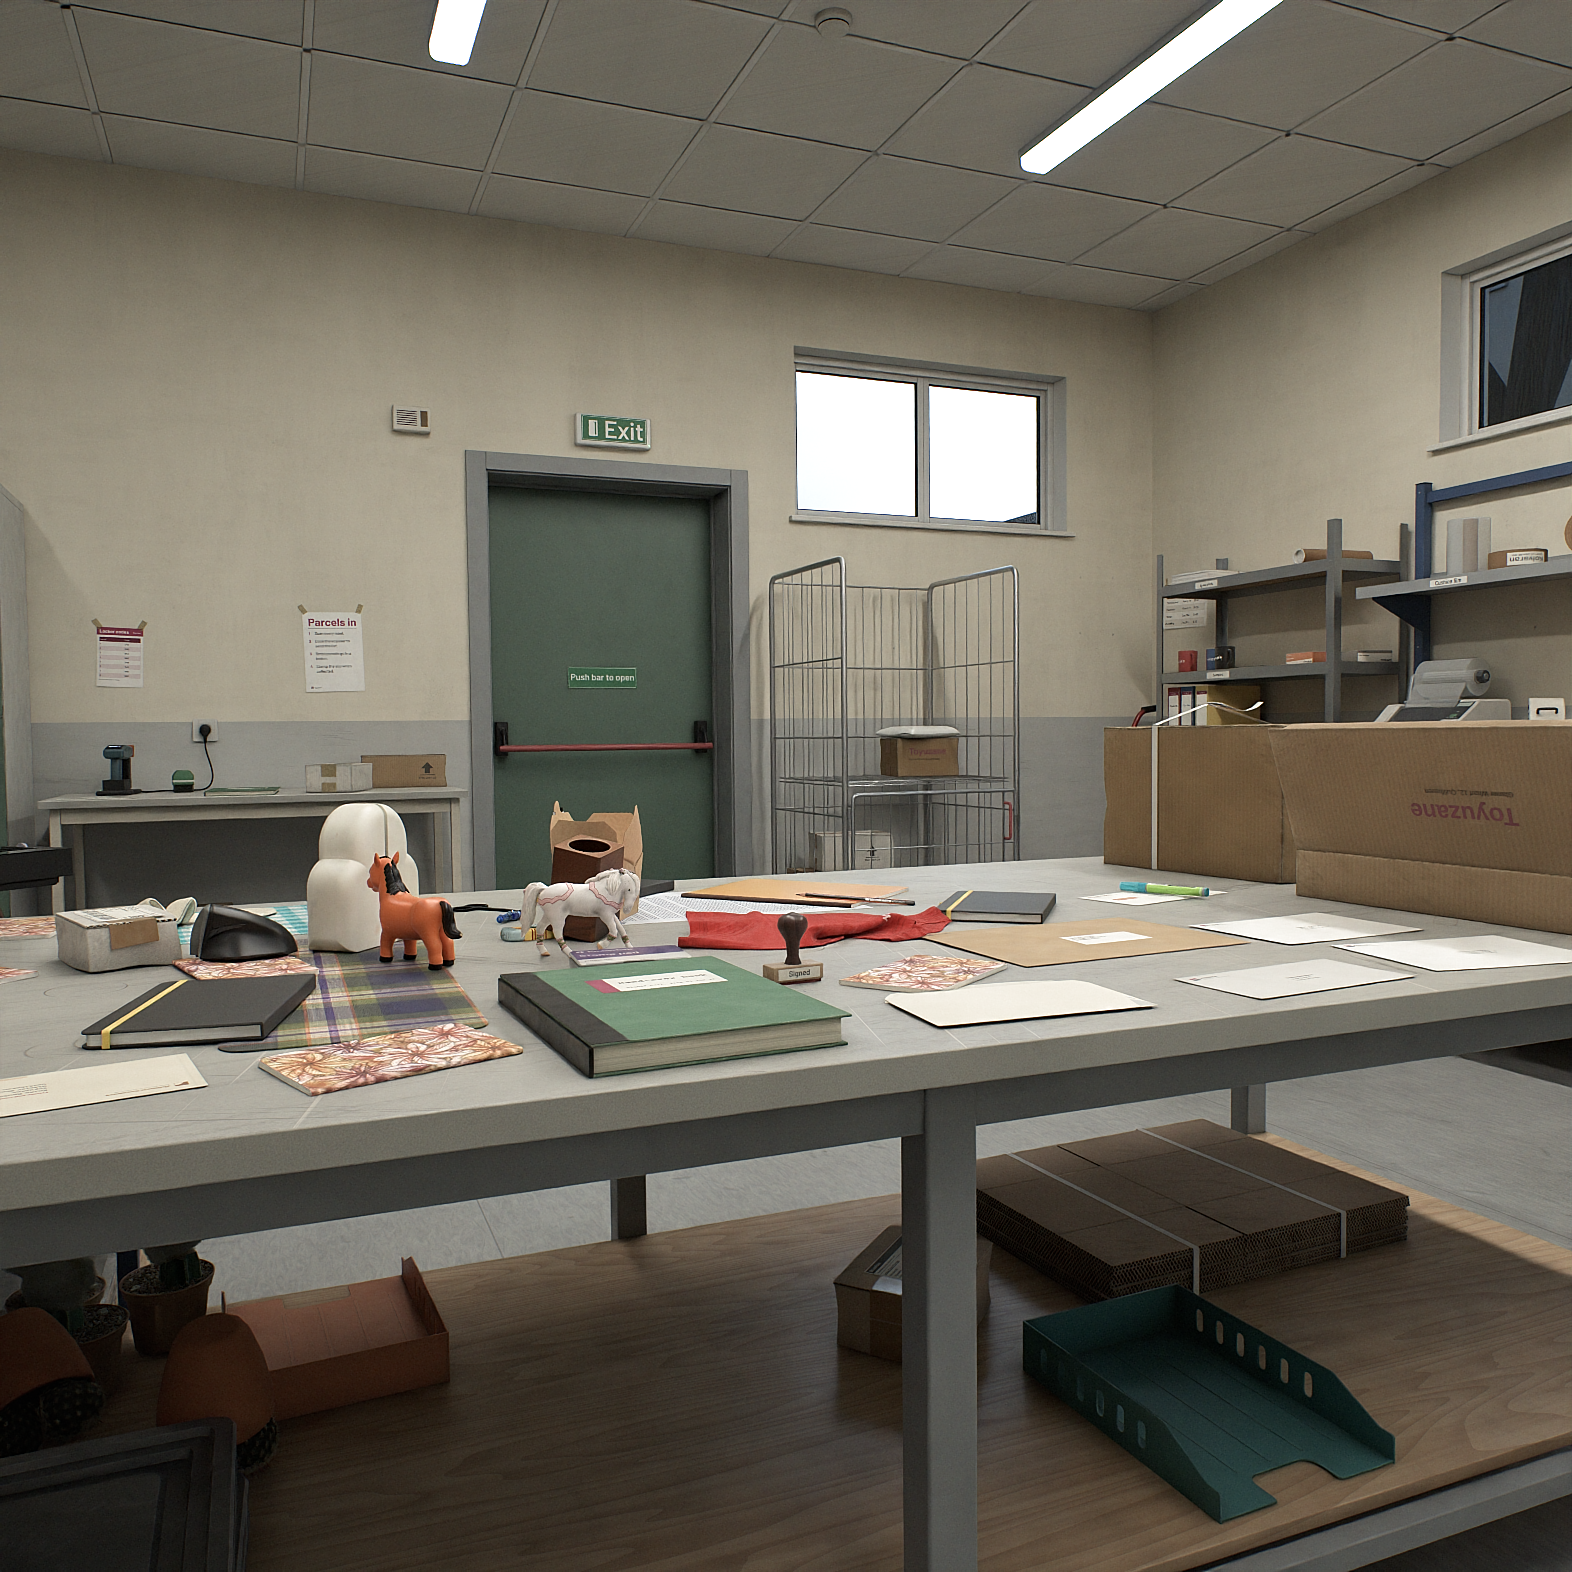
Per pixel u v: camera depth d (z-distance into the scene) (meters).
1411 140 4.267
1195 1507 1.308
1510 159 4.272
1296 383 5.182
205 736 4.482
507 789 5.130
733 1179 2.872
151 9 3.422
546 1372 1.600
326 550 4.642
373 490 4.697
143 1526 1.138
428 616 4.789
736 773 5.269
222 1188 0.848
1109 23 3.541
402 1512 1.314
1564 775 1.447
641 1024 0.972
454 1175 0.907
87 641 4.359
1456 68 3.800
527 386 4.898
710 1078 0.910
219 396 4.488
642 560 5.309
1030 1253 1.898
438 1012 1.129
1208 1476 1.355
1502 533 4.337
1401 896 1.697
